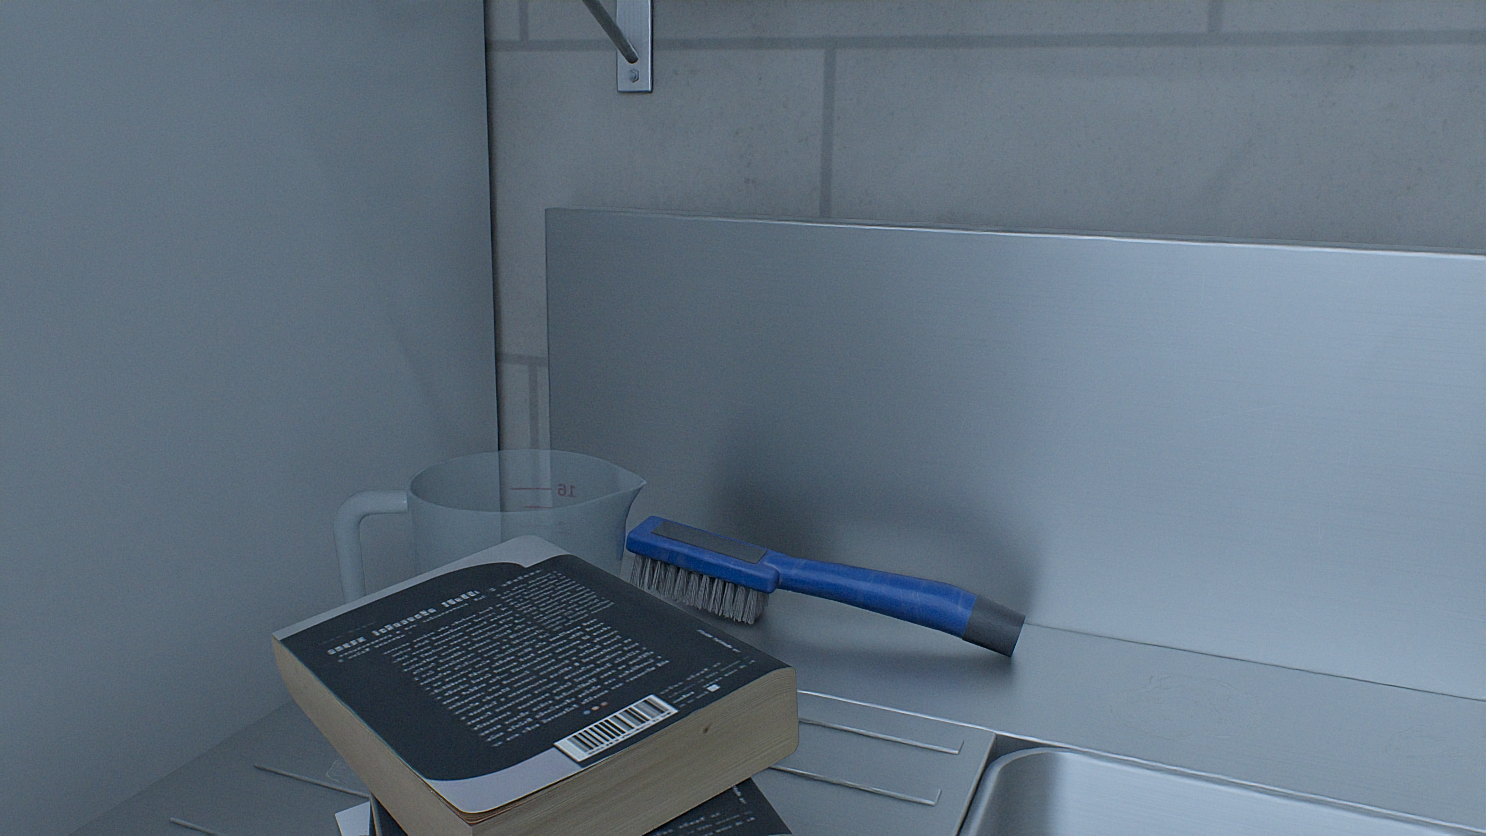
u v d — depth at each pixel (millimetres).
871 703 580
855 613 685
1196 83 610
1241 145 608
